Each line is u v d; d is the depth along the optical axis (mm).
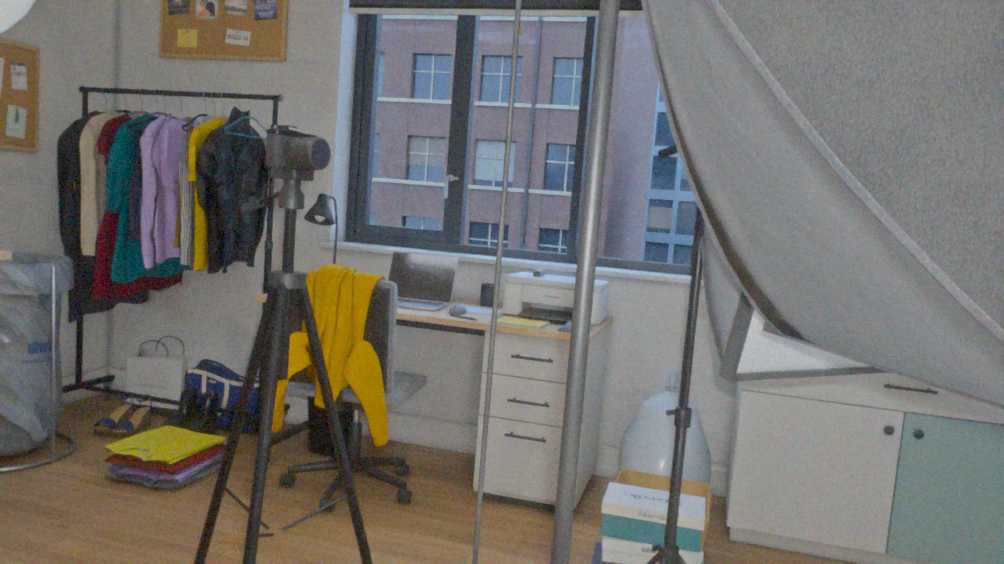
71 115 3914
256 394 3758
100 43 4043
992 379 693
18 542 2518
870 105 639
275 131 1562
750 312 1299
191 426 3557
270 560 2531
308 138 1569
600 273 3506
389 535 2787
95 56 4020
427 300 3492
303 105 3878
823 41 650
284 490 3124
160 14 4043
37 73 3679
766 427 2859
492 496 3191
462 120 3826
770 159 743
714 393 3439
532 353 3046
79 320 3926
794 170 715
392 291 2841
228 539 2656
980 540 2694
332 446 3559
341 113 3875
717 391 3435
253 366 1699
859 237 698
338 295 2816
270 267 3605
